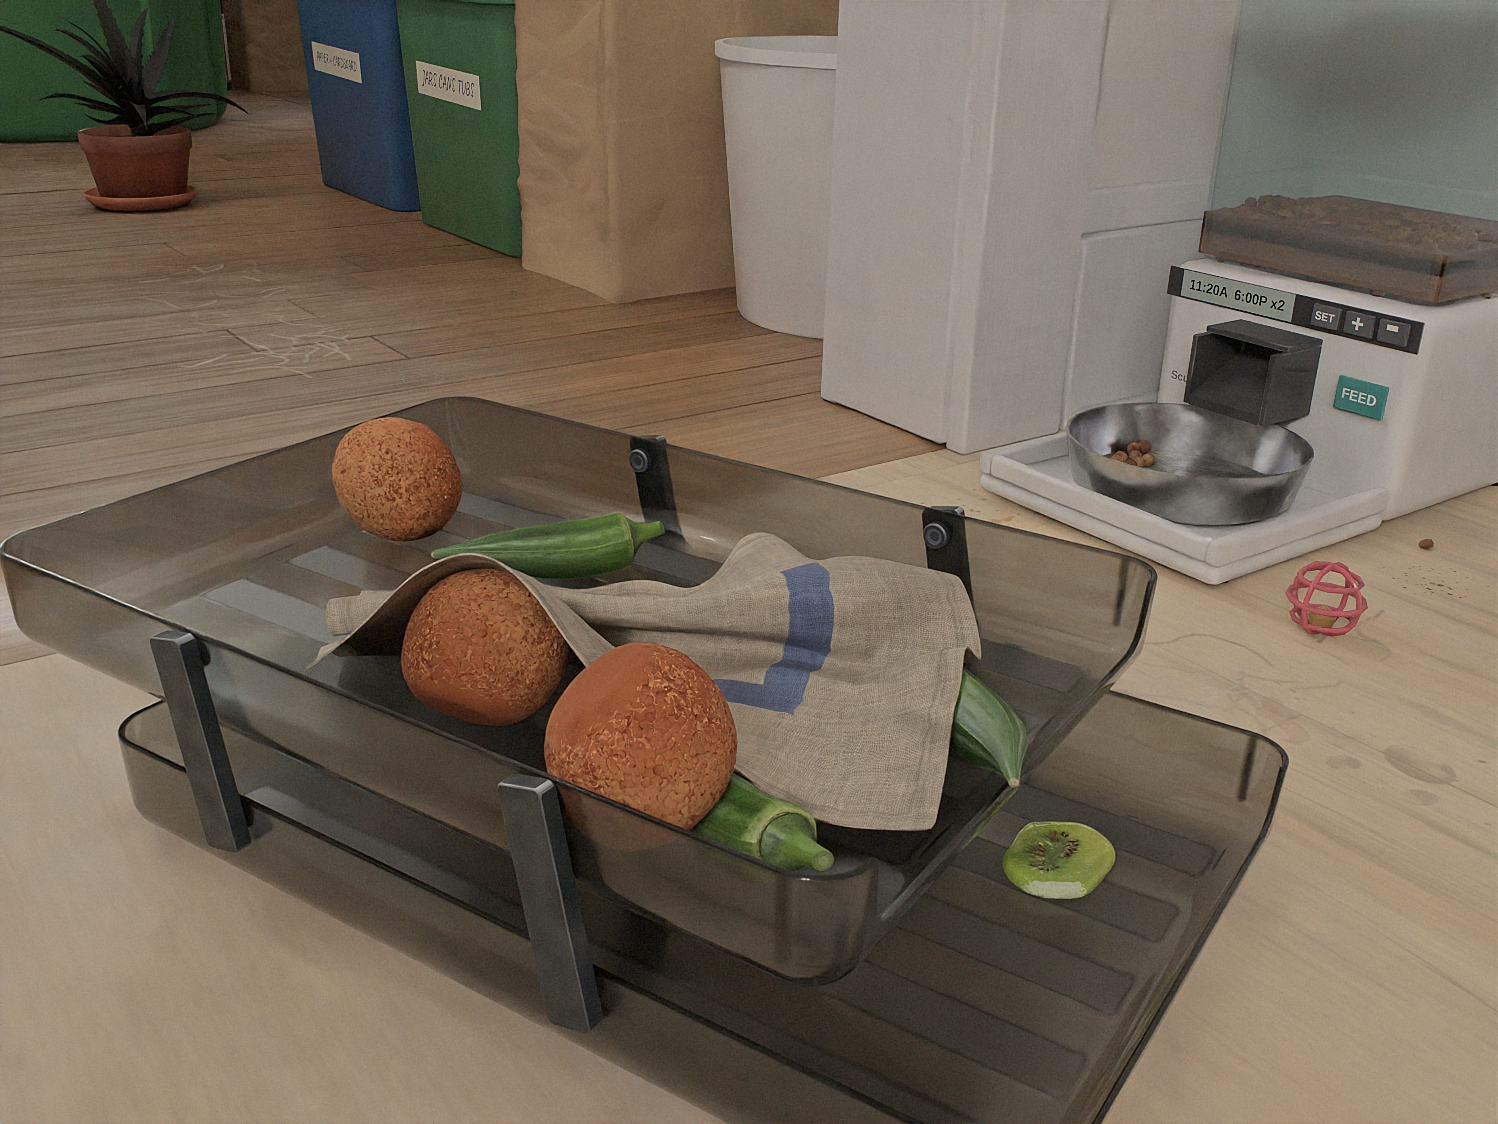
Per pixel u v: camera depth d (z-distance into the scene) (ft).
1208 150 3.452
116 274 4.697
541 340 4.063
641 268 4.524
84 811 1.835
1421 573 2.664
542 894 1.323
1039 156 3.033
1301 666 2.300
